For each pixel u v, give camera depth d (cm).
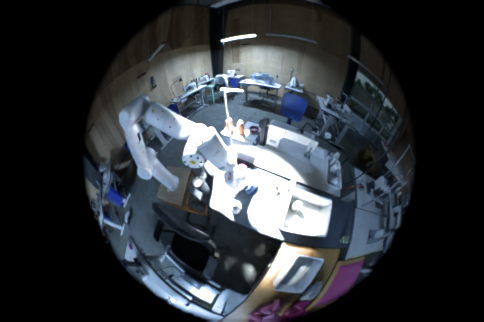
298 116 155.4
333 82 220.2
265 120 85.4
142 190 128.4
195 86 237.2
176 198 68.8
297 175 81.1
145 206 110.5
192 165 40.4
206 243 67.3
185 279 43.5
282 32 160.0
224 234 109.1
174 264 61.2
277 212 65.3
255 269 77.0
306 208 65.0
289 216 62.6
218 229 112.9
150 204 116.2
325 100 196.7
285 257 43.6
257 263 83.3
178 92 264.8
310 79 263.7
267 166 86.6
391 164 78.8
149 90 158.2
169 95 237.3
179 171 84.9
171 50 133.8
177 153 190.6
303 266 35.8
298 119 158.5
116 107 71.1
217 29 177.7
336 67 170.5
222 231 111.6
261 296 20.8
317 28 84.7
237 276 68.6
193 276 53.2
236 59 311.1
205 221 118.0
